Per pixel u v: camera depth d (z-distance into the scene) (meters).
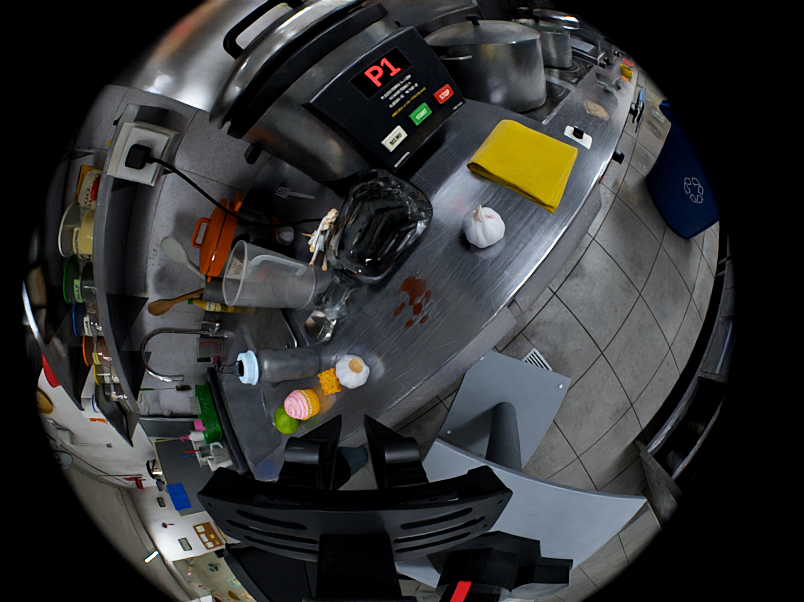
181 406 0.905
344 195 0.375
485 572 0.090
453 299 0.250
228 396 0.749
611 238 0.539
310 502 0.061
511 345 0.844
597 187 0.163
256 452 0.647
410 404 0.340
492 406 0.846
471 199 0.241
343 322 0.344
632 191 0.388
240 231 0.391
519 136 0.185
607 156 0.151
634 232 0.434
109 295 0.196
